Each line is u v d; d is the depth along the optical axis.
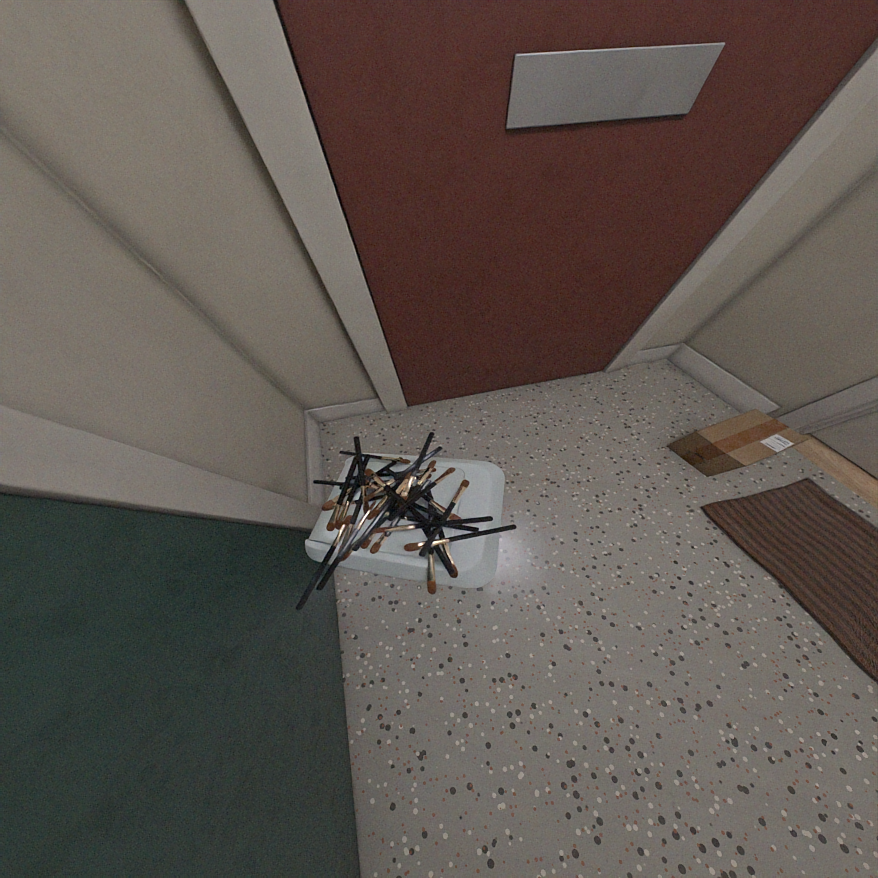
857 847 0.448
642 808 0.479
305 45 0.307
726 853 0.449
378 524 0.364
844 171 0.602
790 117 0.472
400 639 0.637
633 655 0.604
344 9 0.292
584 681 0.581
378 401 1.007
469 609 0.667
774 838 0.456
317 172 0.397
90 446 0.272
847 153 0.567
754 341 0.907
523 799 0.490
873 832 0.456
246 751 0.331
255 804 0.320
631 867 0.445
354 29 0.304
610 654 0.606
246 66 0.305
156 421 0.389
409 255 0.543
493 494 0.389
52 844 0.182
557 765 0.513
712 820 0.469
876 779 0.489
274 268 0.526
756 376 0.933
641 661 0.597
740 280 0.853
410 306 0.652
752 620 0.634
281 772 0.367
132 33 0.288
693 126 0.453
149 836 0.227
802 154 0.523
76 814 0.196
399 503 0.362
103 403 0.328
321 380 0.847
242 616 0.392
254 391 0.681
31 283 0.298
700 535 0.751
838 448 0.878
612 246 0.625
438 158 0.419
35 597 0.212
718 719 0.541
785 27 0.375
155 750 0.250
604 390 1.101
